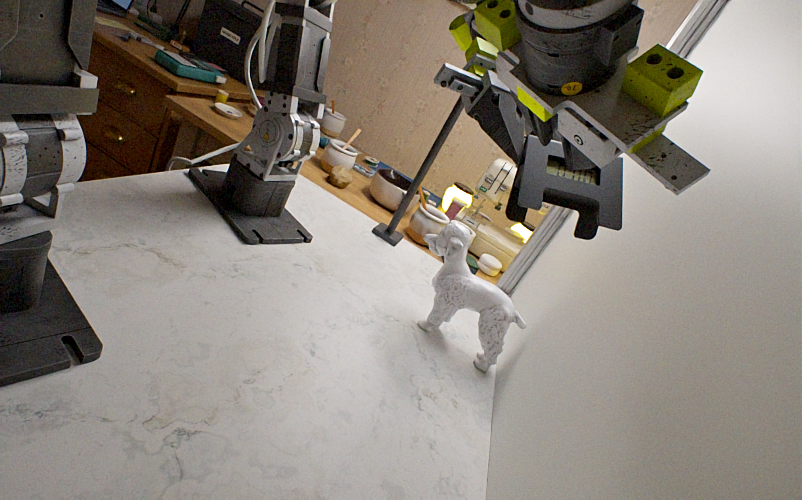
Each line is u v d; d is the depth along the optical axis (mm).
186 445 317
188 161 699
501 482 401
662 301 326
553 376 431
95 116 1397
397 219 860
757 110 361
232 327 444
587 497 275
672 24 1338
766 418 193
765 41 426
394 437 423
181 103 1143
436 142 795
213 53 1641
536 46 228
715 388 230
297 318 509
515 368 554
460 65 1565
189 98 1214
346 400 434
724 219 313
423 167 815
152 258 475
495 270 1149
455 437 465
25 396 292
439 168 1687
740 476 188
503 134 380
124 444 296
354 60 1683
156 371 357
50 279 372
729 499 187
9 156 251
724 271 279
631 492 242
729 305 257
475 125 1602
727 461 198
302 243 677
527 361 527
